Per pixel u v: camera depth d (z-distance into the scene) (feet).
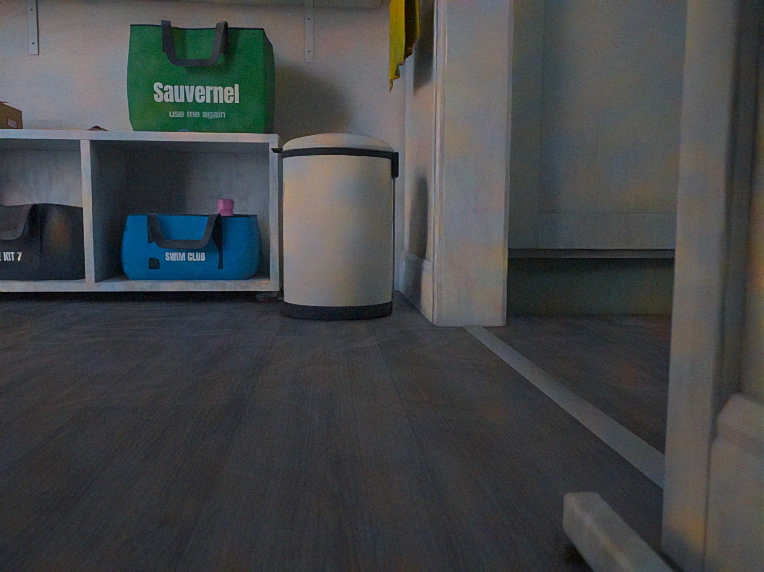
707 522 1.244
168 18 6.194
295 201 4.655
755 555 1.105
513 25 4.530
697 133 1.298
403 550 1.435
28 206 5.366
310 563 1.379
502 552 1.430
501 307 4.418
